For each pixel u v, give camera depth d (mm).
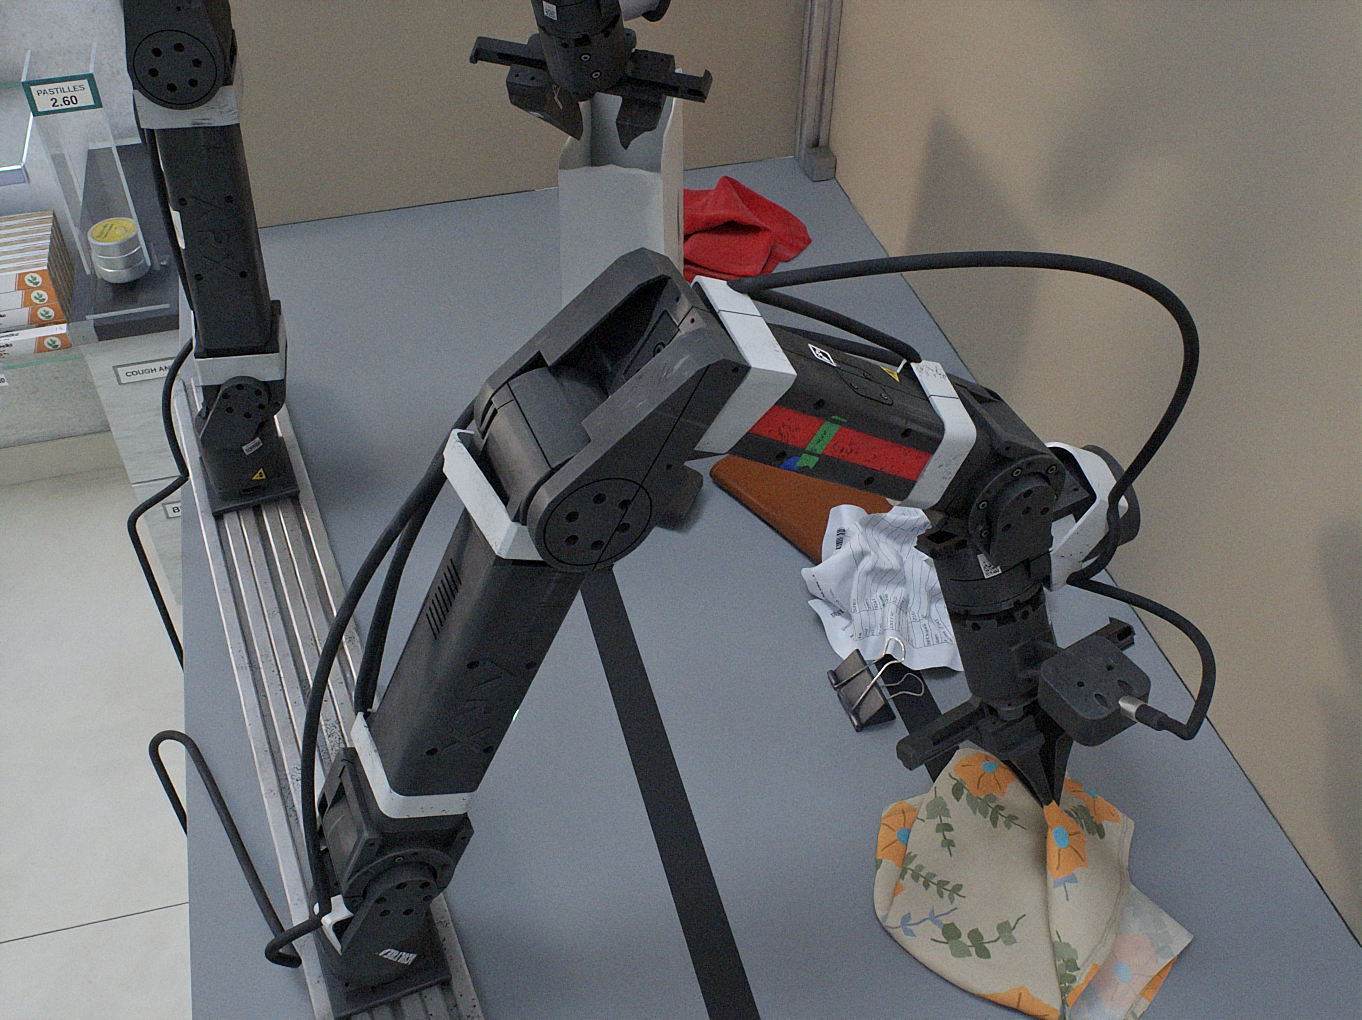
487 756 653
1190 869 859
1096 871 802
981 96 1111
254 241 911
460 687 610
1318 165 737
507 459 556
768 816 885
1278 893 846
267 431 1022
